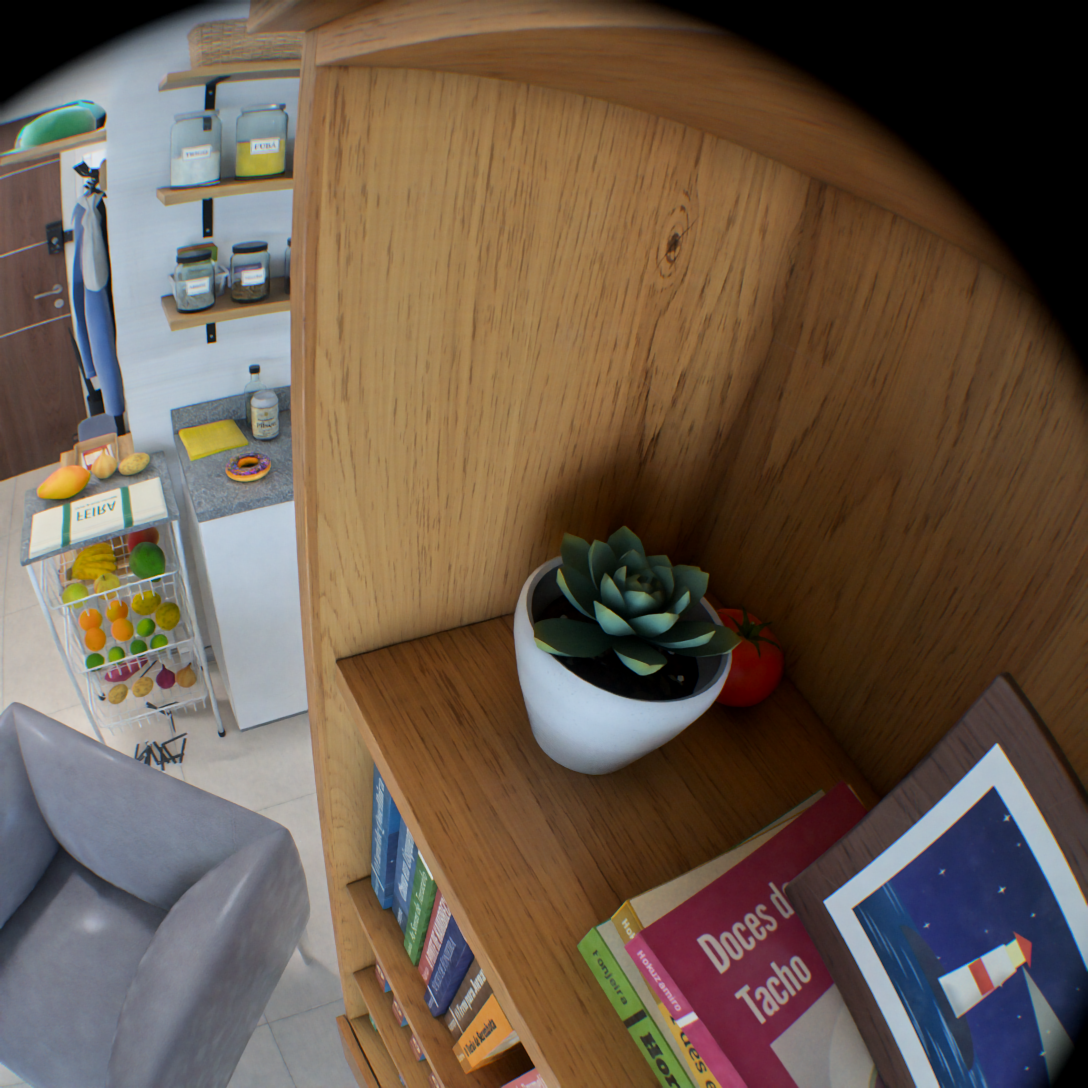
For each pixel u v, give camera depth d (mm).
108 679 1976
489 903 278
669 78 81
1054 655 199
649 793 320
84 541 1350
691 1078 208
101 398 2763
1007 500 204
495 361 258
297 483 277
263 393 1502
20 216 1946
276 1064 1461
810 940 210
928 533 256
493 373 262
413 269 210
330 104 145
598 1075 230
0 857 1094
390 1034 755
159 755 2012
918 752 295
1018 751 134
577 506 348
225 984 983
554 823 305
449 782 315
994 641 233
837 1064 177
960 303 182
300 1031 1527
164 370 1447
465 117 163
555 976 258
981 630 240
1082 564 172
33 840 1174
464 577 353
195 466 1480
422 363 245
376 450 270
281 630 1755
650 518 381
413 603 351
